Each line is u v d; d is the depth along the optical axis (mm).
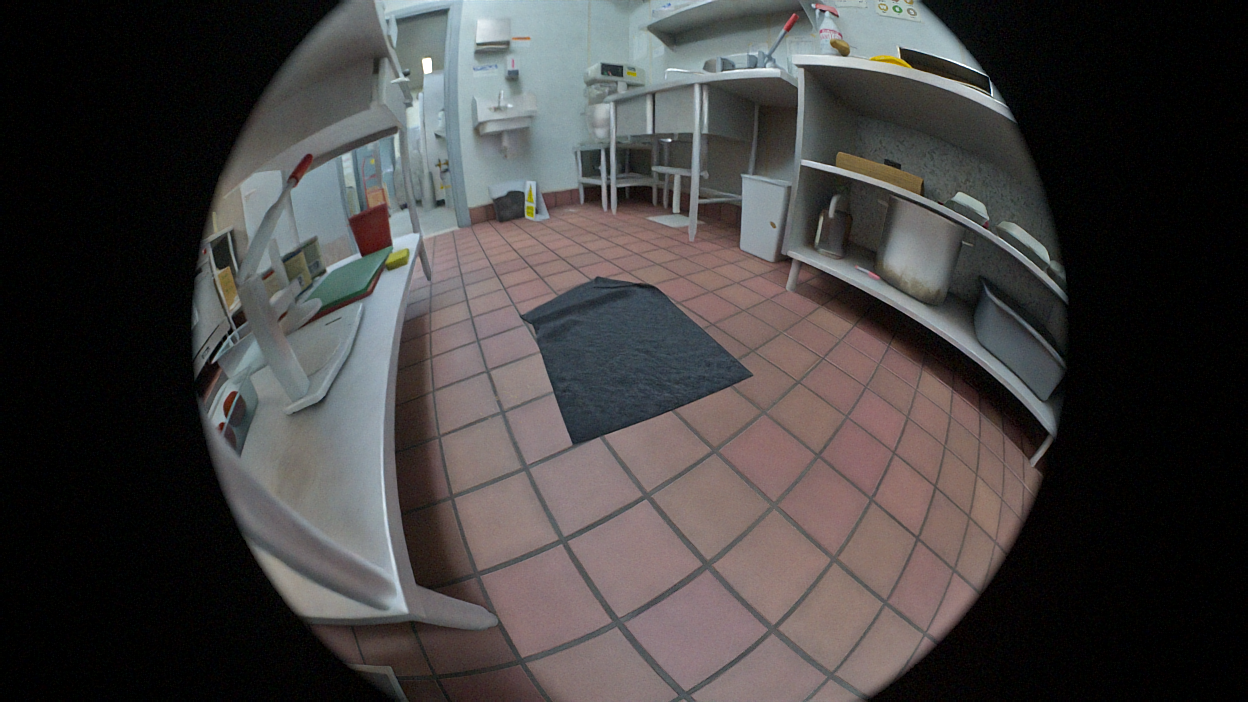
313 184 1065
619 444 540
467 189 1992
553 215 2203
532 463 498
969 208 383
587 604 291
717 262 1316
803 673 147
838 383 648
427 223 2584
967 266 698
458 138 1717
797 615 239
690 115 1261
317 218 1210
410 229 2463
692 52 1519
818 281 1187
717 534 382
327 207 1248
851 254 1046
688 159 2059
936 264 608
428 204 3468
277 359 189
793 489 432
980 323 485
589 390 653
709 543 371
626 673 197
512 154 2053
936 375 624
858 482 413
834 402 597
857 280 798
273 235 910
